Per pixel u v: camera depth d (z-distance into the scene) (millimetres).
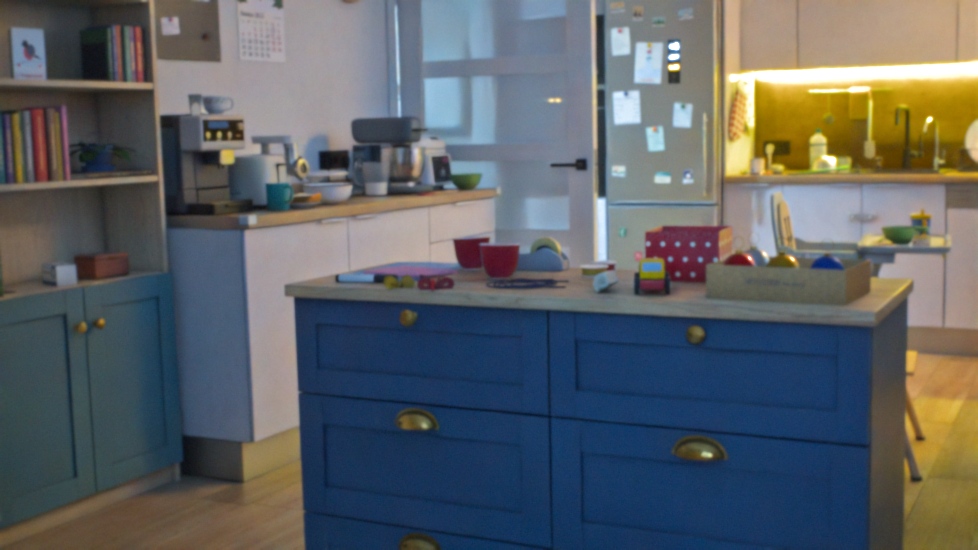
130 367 3809
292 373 4140
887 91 6397
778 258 2090
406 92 5768
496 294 2254
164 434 3959
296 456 4269
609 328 2173
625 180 6415
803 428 2032
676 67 6212
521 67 5480
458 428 2344
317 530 2533
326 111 5262
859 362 1976
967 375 5432
